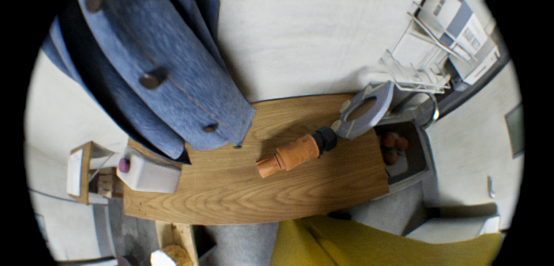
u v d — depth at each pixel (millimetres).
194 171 372
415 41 216
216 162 379
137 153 234
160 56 86
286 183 357
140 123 136
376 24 202
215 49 176
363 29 219
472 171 476
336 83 399
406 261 183
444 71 292
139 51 65
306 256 260
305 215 330
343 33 235
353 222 872
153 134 160
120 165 203
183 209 338
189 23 113
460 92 589
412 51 250
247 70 318
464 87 202
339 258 235
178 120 154
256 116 419
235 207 341
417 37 202
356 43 258
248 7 176
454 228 509
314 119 410
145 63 74
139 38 61
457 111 653
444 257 116
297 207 337
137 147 402
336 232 517
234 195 351
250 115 304
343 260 224
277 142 392
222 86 173
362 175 354
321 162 371
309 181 356
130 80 86
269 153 383
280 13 194
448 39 104
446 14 68
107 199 1197
